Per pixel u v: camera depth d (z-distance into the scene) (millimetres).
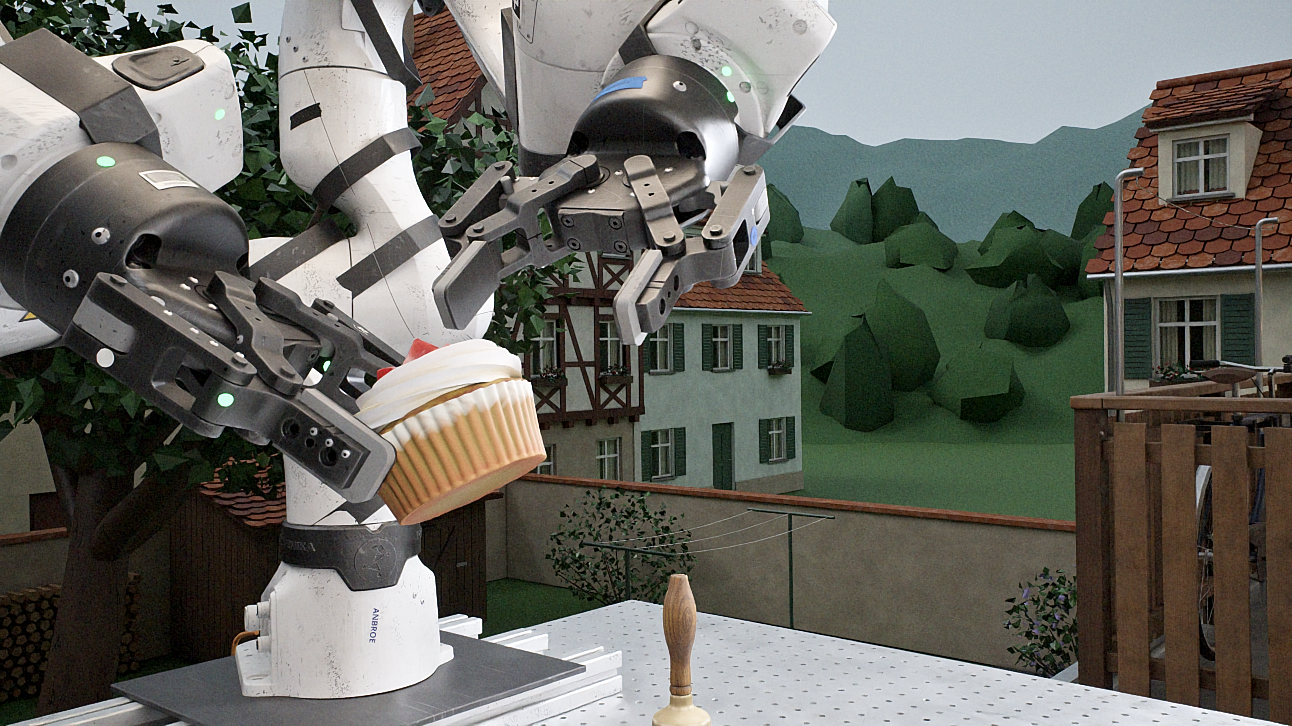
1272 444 3149
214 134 470
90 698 9051
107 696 9204
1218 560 3243
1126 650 3412
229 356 346
